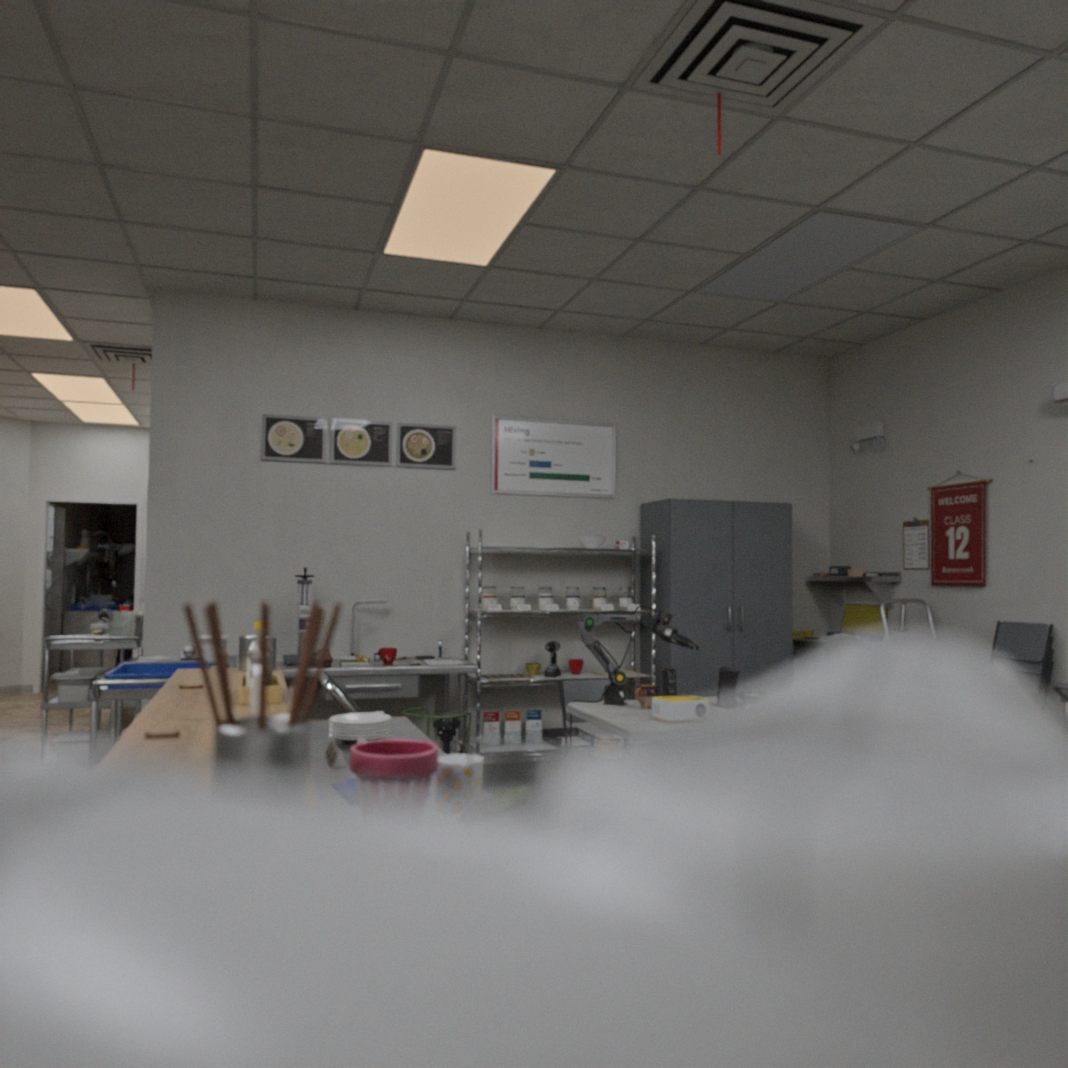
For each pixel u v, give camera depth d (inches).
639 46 109.47
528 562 228.39
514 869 4.12
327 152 137.53
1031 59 111.43
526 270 188.96
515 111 124.96
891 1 100.55
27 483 378.54
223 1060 3.38
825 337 239.02
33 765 5.14
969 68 113.50
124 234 170.66
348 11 103.22
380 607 216.16
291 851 4.27
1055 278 185.85
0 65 114.83
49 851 4.40
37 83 118.47
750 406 250.80
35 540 378.85
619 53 110.97
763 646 227.36
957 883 3.81
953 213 157.42
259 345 210.04
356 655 202.05
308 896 3.95
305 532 211.44
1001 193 149.79
